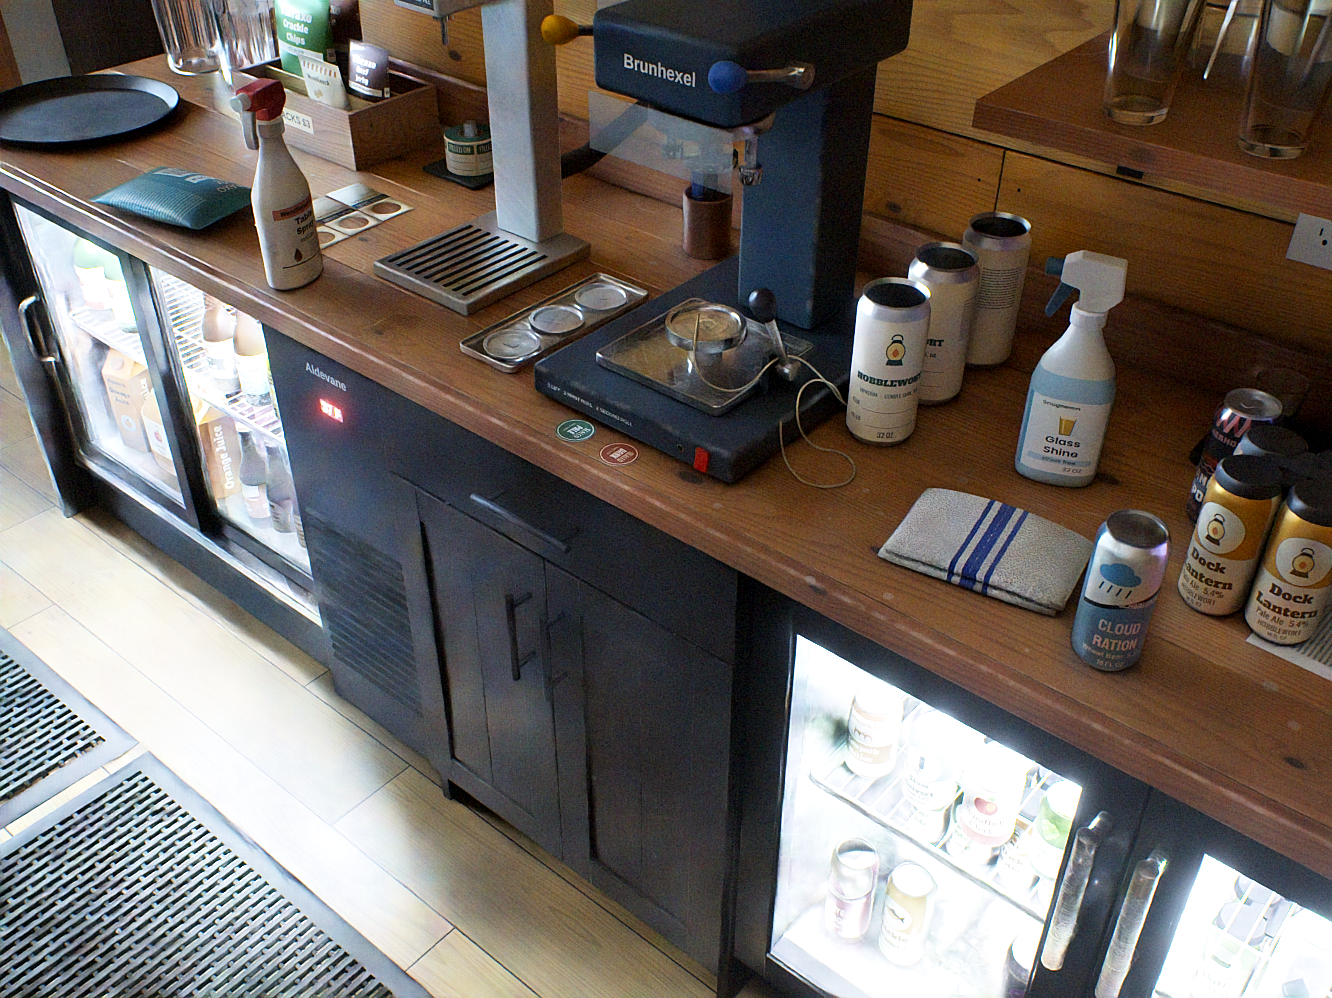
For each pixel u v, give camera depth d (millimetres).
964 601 1351
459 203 2152
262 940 2090
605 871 2010
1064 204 1715
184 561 2824
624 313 1851
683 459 1531
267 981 2019
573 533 1630
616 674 1748
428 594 1978
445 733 2159
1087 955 1412
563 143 2247
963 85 1733
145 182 2091
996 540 1392
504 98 1879
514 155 1920
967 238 1644
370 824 2276
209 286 1953
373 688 2338
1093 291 1387
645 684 1713
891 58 1785
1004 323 1682
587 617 1719
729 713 1607
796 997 1847
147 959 2053
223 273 1949
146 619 2704
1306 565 1233
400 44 2443
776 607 1487
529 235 1980
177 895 2146
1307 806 1136
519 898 2153
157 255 2017
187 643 2646
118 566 2842
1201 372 1676
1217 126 1304
